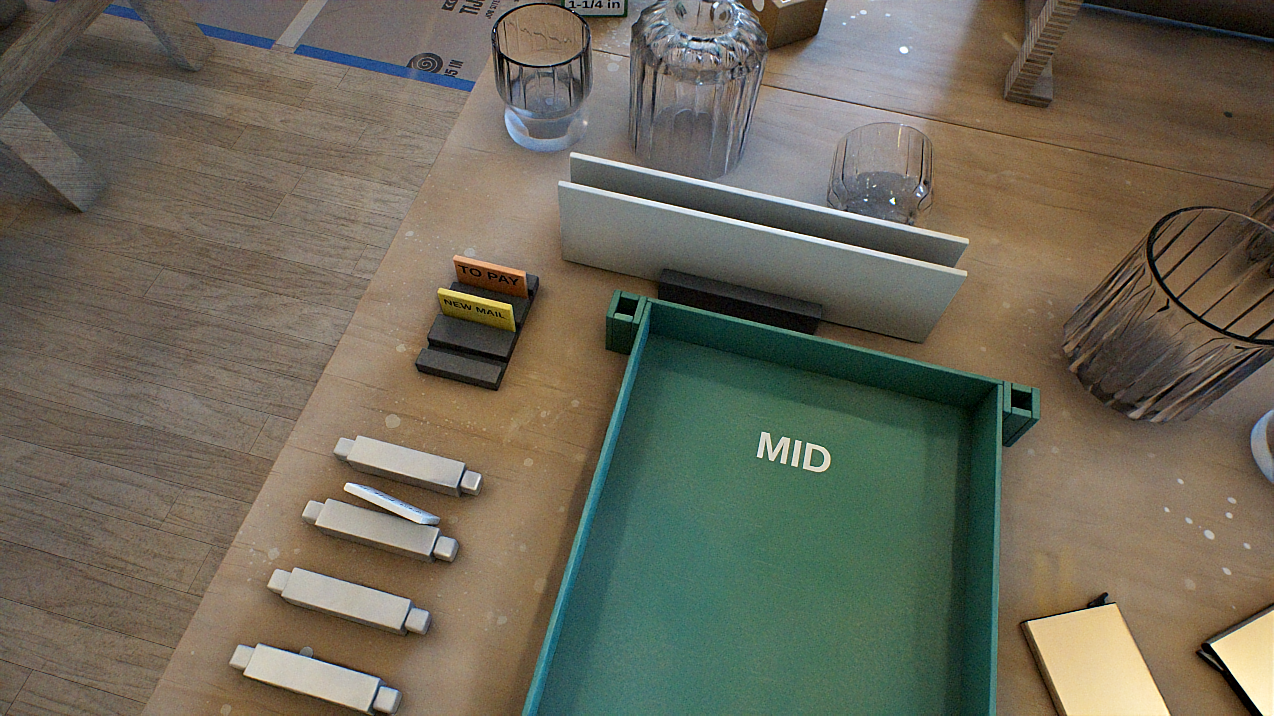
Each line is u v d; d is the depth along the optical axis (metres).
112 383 1.510
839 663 0.480
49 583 1.320
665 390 0.570
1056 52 0.782
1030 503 0.541
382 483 0.530
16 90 1.561
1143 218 0.676
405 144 1.851
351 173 1.799
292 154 1.821
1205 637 0.500
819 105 0.731
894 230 0.548
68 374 1.516
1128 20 0.812
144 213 1.719
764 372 0.580
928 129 0.720
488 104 0.715
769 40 0.760
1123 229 0.669
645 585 0.499
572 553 0.466
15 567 1.331
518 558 0.508
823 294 0.580
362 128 1.871
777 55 0.763
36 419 1.467
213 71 1.949
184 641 0.475
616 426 0.519
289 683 0.449
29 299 1.598
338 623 0.484
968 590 0.499
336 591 0.476
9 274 1.626
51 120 1.846
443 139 1.863
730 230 0.547
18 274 1.627
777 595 0.499
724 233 0.552
